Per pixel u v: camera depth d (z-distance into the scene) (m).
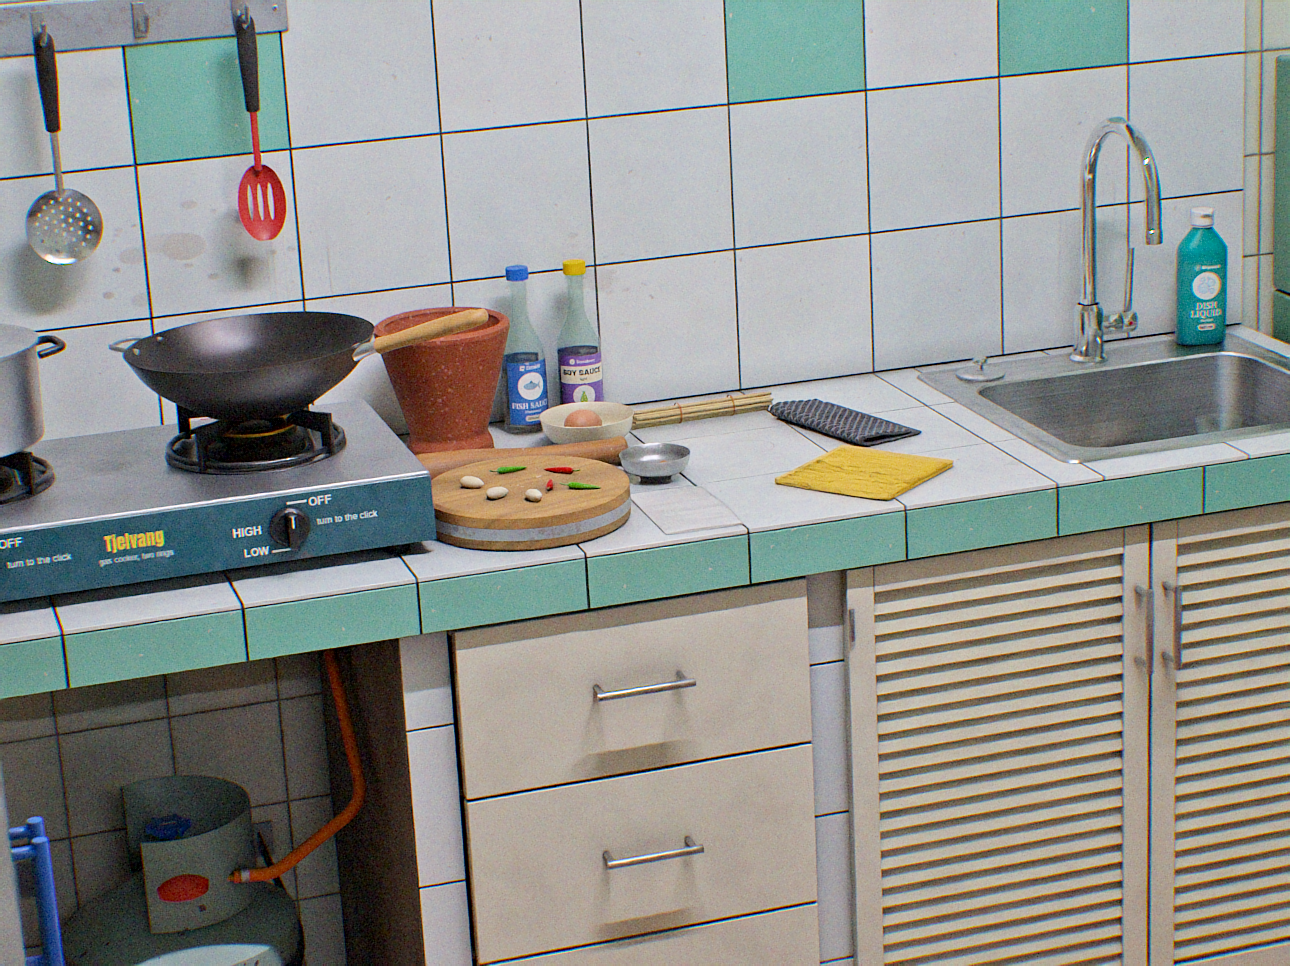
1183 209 3.929
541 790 3.219
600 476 3.279
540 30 3.570
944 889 3.432
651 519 3.248
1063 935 3.508
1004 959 3.493
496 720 3.177
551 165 3.623
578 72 3.600
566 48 3.587
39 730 3.621
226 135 3.480
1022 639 3.373
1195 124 3.898
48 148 3.417
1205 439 3.437
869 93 3.733
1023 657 3.381
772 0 3.656
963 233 3.832
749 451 3.507
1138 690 3.436
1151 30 3.838
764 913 3.357
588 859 3.261
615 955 3.307
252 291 3.544
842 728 3.340
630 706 3.225
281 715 3.720
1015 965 3.497
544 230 3.643
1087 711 3.427
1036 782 3.430
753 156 3.706
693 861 3.305
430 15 3.520
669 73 3.639
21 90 3.388
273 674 3.701
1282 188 3.896
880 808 3.372
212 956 3.285
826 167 3.743
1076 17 3.798
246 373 3.096
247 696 3.698
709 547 3.188
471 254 3.621
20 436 3.109
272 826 3.759
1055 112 3.827
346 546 3.132
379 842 3.442
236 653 3.045
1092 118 3.846
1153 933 3.541
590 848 3.258
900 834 3.394
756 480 3.382
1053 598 3.370
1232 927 3.583
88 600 3.072
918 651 3.335
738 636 3.244
